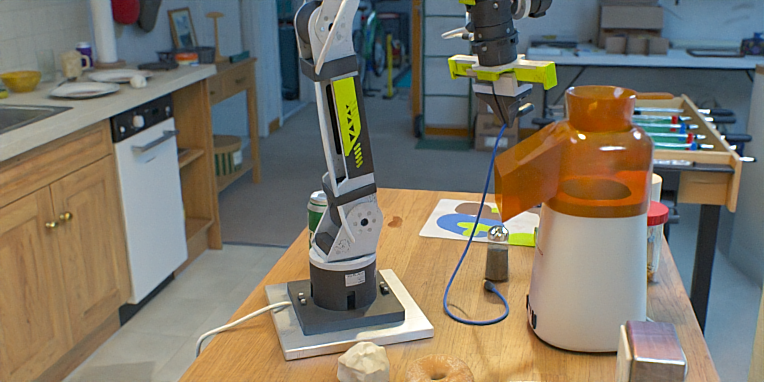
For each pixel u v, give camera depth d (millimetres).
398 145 5614
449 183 4738
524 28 5544
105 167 2694
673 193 2574
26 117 2592
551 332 987
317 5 930
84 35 3489
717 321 3021
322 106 944
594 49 5081
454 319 1074
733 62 4620
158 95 2961
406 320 1041
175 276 3410
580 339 971
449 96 5631
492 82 1099
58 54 3309
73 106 2608
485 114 5356
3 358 2220
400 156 5331
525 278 1202
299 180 4813
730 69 4690
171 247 3195
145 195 2959
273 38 5965
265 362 967
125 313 3018
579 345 973
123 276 2851
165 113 3076
